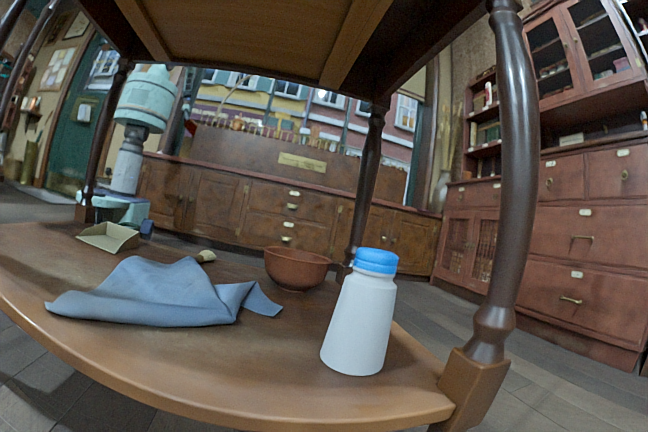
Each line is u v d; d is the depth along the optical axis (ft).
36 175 5.409
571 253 2.341
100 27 1.006
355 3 0.920
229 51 1.544
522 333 2.771
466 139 6.443
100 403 0.669
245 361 0.613
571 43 2.427
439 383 0.598
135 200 3.564
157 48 1.398
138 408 0.796
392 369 0.699
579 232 2.261
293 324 0.955
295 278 1.298
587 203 2.179
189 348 0.586
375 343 0.661
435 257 6.268
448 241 5.919
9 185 3.698
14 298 0.307
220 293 1.000
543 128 4.132
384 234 6.125
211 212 5.443
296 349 0.754
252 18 1.172
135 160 3.839
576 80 2.525
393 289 0.698
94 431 0.478
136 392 0.355
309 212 5.811
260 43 1.427
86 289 0.625
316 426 0.423
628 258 1.356
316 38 1.313
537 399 1.146
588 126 2.879
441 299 4.752
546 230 2.891
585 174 2.241
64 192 5.871
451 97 8.171
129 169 3.759
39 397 0.387
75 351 0.333
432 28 1.088
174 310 0.670
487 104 5.580
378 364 0.669
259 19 1.180
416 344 0.912
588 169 2.186
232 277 1.400
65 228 1.123
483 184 4.973
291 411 0.445
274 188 5.681
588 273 1.971
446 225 6.096
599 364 1.279
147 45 1.343
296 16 1.132
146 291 0.796
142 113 3.551
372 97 1.889
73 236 1.062
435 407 0.488
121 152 3.668
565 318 2.142
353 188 6.028
